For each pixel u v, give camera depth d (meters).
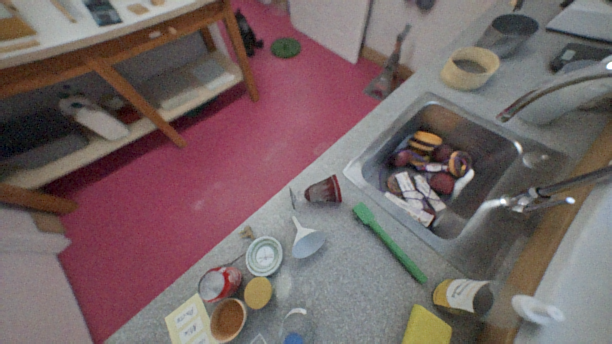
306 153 1.769
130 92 1.309
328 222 0.585
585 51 0.865
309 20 2.383
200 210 1.538
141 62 1.799
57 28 1.072
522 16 0.885
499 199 0.611
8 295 1.106
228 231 1.464
